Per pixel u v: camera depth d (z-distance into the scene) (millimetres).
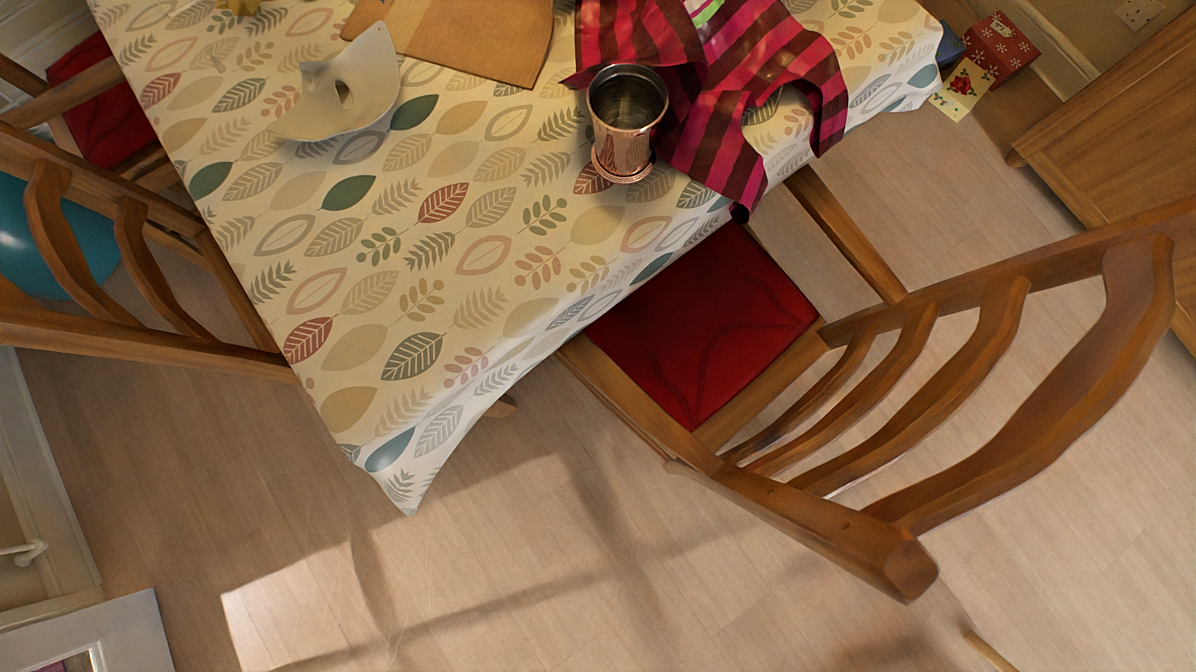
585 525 1215
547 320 537
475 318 524
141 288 687
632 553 1201
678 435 623
